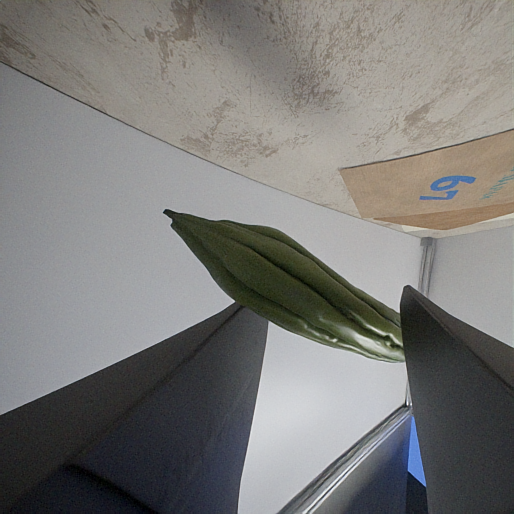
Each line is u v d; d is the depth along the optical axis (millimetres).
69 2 144
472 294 618
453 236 640
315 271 63
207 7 130
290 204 340
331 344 85
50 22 156
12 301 203
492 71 157
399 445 1015
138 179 231
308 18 128
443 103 175
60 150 205
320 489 507
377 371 637
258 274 53
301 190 322
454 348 56
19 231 199
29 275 205
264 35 137
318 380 463
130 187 228
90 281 222
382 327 89
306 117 186
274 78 158
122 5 138
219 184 273
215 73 160
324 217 391
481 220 475
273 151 232
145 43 152
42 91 200
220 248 51
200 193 262
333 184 299
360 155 232
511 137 216
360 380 581
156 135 232
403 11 126
